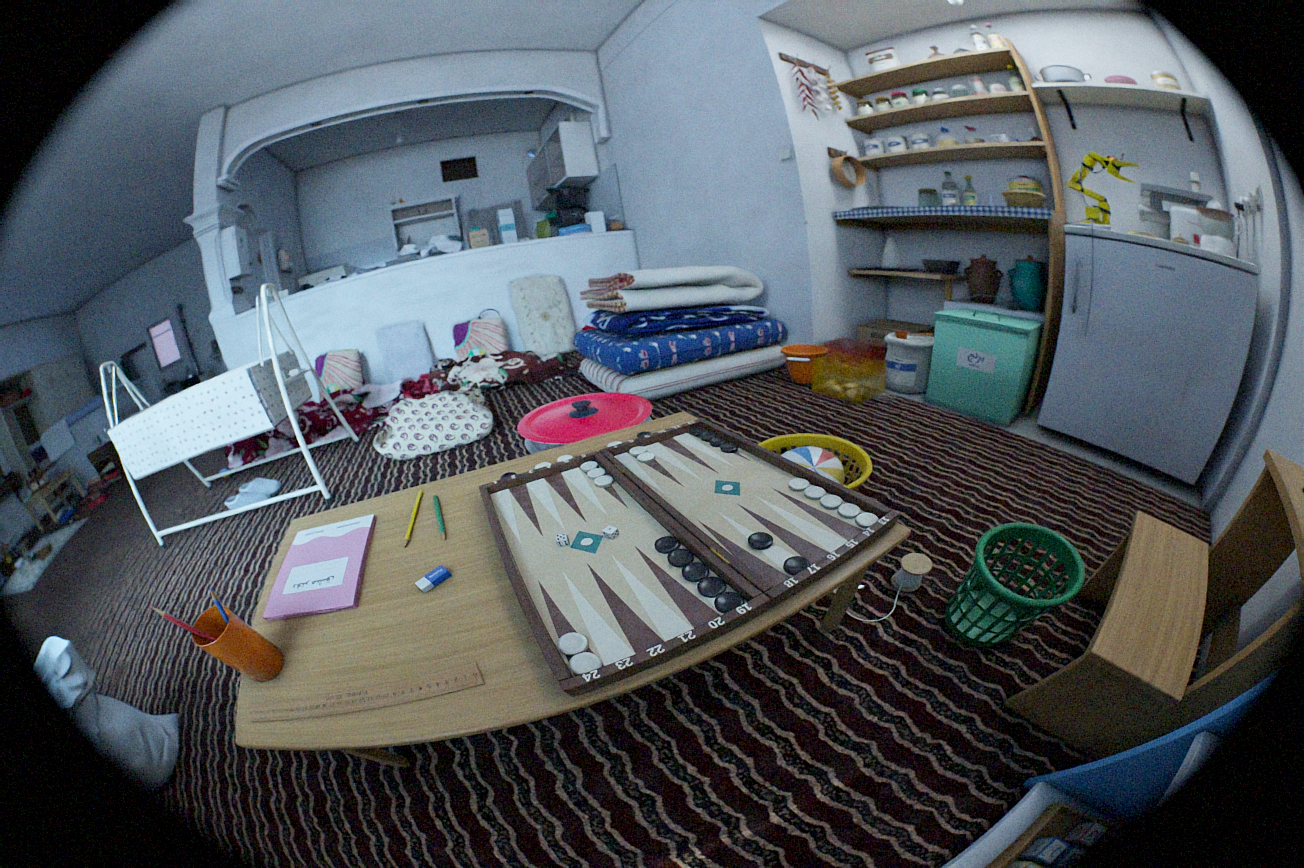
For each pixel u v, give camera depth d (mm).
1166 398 480
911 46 795
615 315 1615
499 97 1974
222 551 712
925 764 217
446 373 2064
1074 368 762
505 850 134
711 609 318
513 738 351
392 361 2250
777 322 1759
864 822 151
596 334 1745
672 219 2277
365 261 3527
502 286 2522
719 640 288
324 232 3107
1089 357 704
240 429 844
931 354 1325
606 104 2241
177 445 699
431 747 307
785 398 1510
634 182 2456
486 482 602
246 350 1749
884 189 1545
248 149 1163
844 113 1280
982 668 343
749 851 142
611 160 2586
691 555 387
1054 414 866
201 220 1150
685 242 2272
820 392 1531
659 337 1545
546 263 2594
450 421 1359
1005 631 341
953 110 888
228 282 1529
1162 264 372
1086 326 667
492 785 256
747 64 1116
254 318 1709
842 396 1465
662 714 401
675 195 2131
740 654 500
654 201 2355
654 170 2184
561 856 138
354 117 1533
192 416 720
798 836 155
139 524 748
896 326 1671
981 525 658
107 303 1716
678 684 456
